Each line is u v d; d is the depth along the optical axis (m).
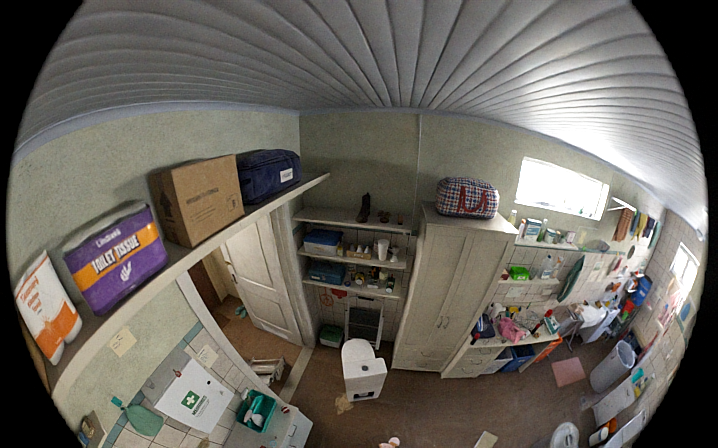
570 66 0.151
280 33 0.260
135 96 0.247
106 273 0.198
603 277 1.201
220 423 0.621
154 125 0.412
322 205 1.767
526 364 1.488
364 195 1.595
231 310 2.692
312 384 1.789
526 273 1.431
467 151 1.289
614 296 1.181
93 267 0.159
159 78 0.242
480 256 1.148
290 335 2.208
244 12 0.159
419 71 0.502
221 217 0.626
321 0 0.172
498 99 0.602
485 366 1.524
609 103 0.148
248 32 0.225
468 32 0.218
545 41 0.134
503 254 1.094
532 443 0.587
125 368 0.237
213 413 0.513
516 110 0.671
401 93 0.837
